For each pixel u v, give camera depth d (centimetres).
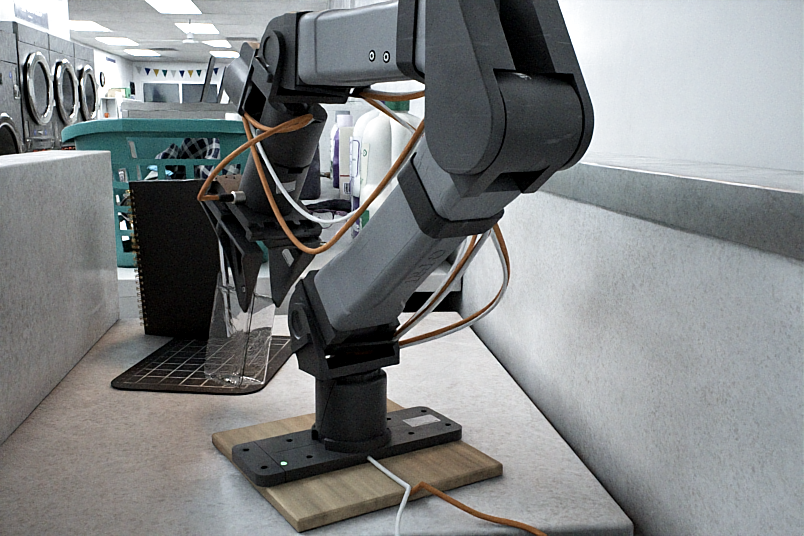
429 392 87.4
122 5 1040.7
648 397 61.3
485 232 56.8
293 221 75.4
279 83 66.6
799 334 42.6
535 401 91.2
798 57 63.0
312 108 69.4
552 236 84.2
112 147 126.5
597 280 71.5
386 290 60.3
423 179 53.2
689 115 80.7
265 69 66.0
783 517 44.2
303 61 63.1
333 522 58.5
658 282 59.3
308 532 57.2
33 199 81.3
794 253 41.9
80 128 125.0
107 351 102.0
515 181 53.0
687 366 55.0
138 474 66.4
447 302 145.6
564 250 80.4
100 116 1655.7
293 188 73.7
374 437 67.0
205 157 152.7
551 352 85.1
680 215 54.5
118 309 118.2
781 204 43.0
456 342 107.6
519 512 60.4
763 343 45.9
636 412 63.5
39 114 667.8
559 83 49.5
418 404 83.6
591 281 73.0
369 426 66.5
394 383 90.3
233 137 127.6
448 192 50.5
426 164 52.1
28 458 69.4
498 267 107.5
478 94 45.5
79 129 125.1
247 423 77.9
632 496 64.6
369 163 136.9
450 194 50.5
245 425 77.4
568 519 59.4
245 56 74.4
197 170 150.9
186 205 103.2
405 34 52.8
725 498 50.3
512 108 45.9
